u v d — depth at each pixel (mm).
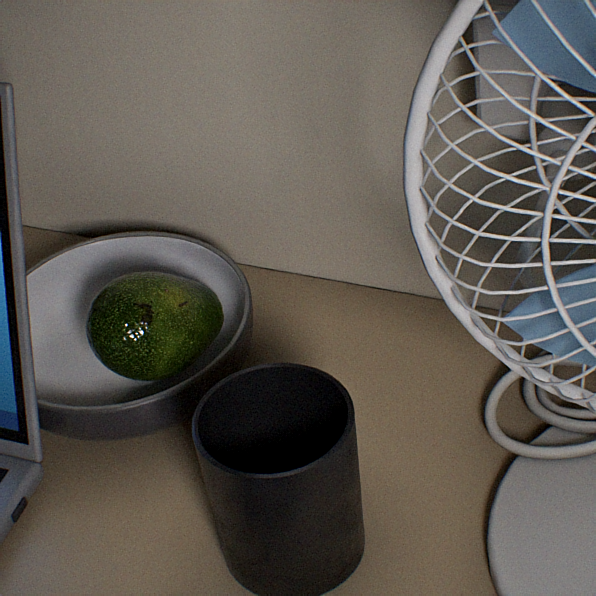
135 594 695
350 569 685
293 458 715
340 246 866
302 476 618
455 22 449
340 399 660
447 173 794
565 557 651
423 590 676
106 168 906
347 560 678
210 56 808
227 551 679
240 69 806
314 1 752
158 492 751
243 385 677
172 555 714
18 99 898
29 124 909
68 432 766
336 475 633
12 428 753
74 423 757
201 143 857
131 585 700
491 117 698
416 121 476
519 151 762
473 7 444
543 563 654
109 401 804
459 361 808
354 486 657
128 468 769
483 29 665
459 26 450
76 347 847
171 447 778
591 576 638
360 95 783
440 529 707
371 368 812
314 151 824
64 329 862
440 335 828
